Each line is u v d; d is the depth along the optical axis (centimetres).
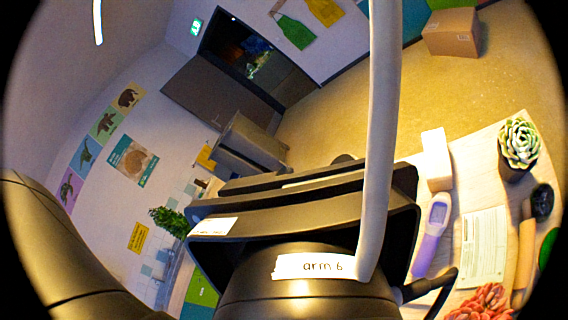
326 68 233.0
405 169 5.5
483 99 52.7
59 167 83.1
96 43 83.8
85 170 115.9
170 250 160.5
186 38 230.9
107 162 142.4
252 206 6.3
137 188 164.4
